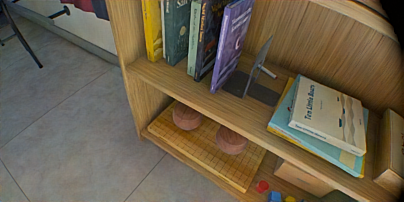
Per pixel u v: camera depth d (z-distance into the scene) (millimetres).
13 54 1195
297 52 513
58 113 896
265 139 403
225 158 682
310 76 532
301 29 471
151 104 741
